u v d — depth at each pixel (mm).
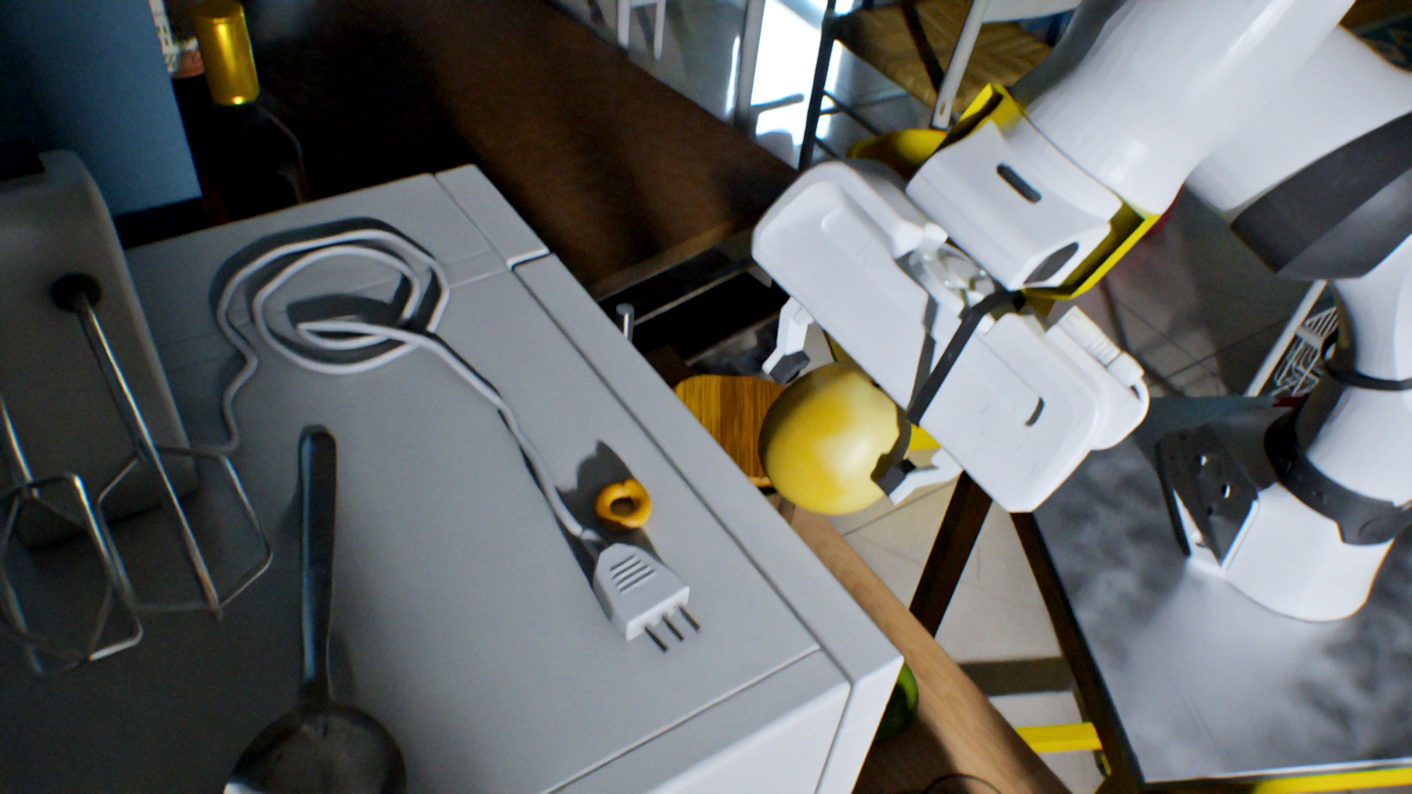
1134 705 885
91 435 494
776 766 527
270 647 500
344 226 712
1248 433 984
